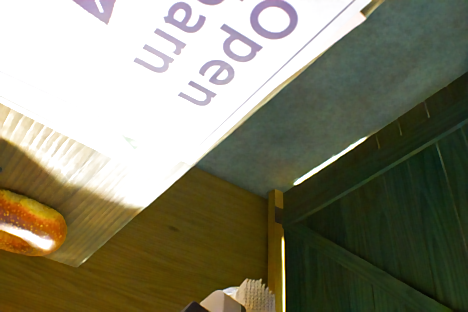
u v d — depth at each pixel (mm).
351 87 1485
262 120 1624
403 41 1330
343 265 1476
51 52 259
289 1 229
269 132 1674
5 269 1205
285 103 1554
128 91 282
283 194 1958
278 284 1694
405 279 1275
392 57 1379
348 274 1464
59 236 405
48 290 1251
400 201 1412
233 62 262
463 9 1231
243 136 1696
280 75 268
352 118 1600
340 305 1435
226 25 242
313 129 1653
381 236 1417
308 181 1851
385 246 1387
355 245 1493
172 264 1557
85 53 259
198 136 314
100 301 1332
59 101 291
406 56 1374
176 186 1740
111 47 255
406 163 1456
